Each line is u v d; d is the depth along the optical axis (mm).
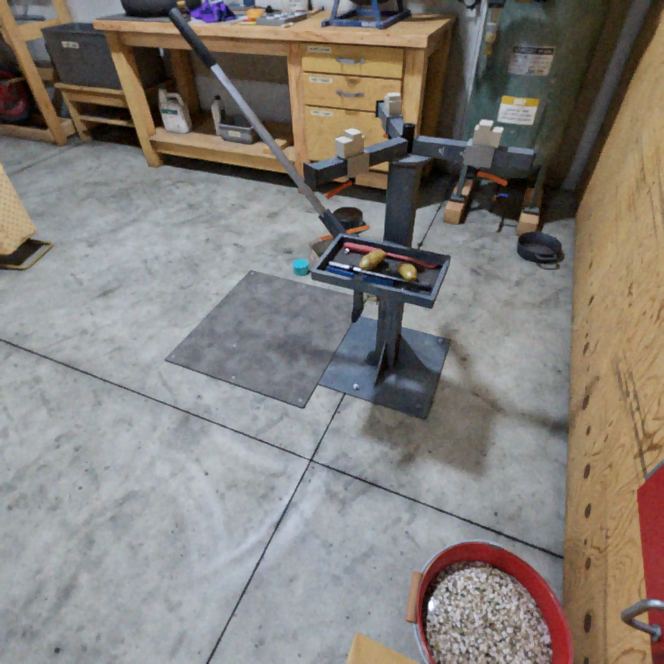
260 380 1586
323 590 1083
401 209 1163
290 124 3069
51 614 1059
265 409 1498
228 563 1135
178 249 2275
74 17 3245
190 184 2863
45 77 3692
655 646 477
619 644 739
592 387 1268
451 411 1474
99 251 2279
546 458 1336
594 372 1289
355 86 2150
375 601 1063
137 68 2935
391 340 1511
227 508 1244
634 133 1613
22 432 1452
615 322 1227
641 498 599
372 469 1323
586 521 1032
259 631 1023
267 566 1127
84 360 1693
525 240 2222
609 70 2204
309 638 1010
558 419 1440
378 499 1253
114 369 1654
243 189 2788
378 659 246
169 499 1268
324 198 2667
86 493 1287
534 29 1748
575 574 1009
